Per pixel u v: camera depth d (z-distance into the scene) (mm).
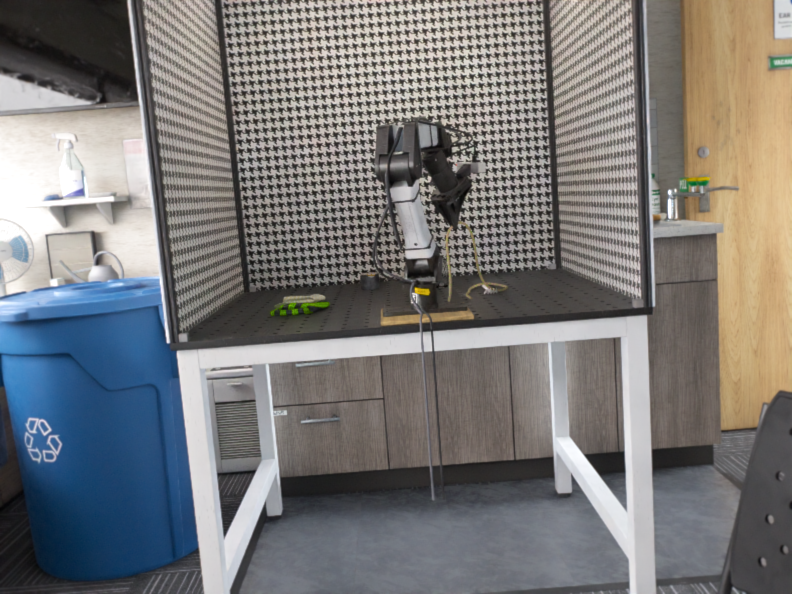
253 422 3164
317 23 2507
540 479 2854
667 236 2664
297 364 2692
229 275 2388
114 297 2222
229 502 2864
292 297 2000
